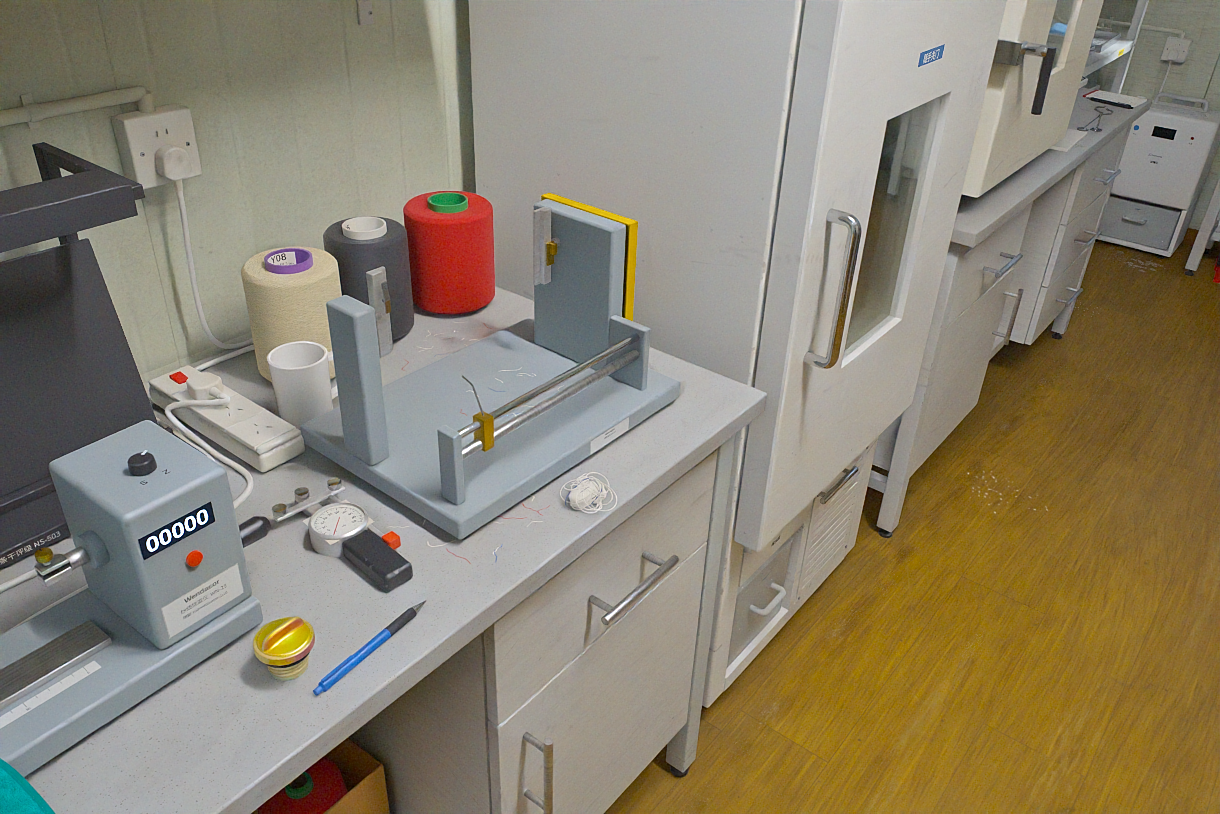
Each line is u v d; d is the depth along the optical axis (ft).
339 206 4.811
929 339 6.682
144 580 2.603
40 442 3.464
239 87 4.165
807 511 6.063
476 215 4.629
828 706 6.151
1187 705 6.261
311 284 3.967
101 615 2.859
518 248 5.306
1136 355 10.432
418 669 2.931
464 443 3.708
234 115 4.195
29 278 3.365
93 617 2.851
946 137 5.117
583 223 3.921
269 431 3.723
